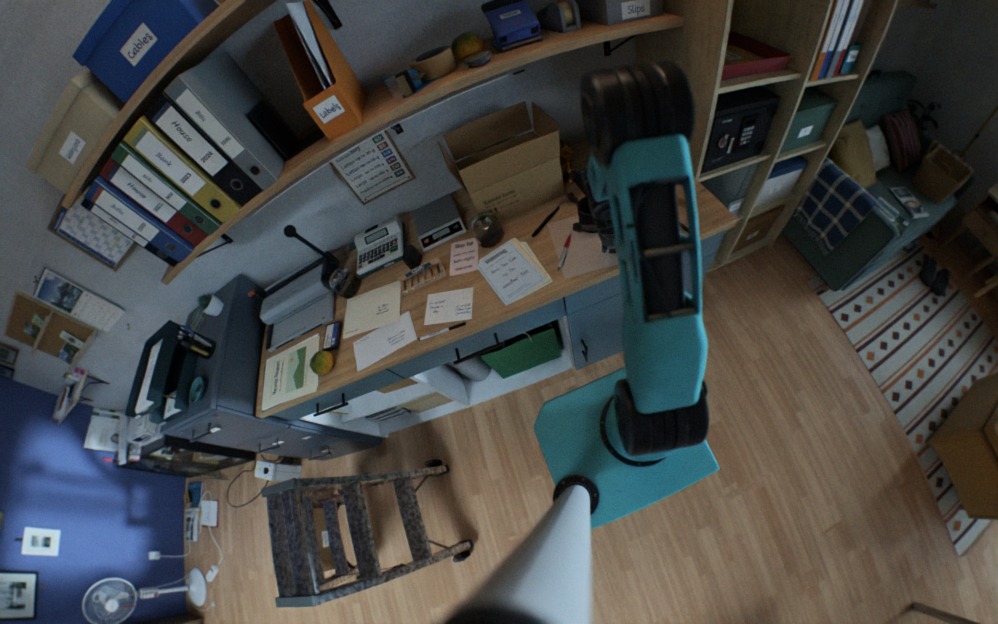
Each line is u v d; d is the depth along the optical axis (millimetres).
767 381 1191
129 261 800
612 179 278
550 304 848
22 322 647
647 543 1060
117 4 200
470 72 557
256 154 545
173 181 485
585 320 1003
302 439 1221
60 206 495
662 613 891
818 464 936
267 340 1017
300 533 761
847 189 878
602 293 881
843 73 575
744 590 821
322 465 1676
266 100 624
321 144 617
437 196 1133
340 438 1334
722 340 1357
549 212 923
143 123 360
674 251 274
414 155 961
